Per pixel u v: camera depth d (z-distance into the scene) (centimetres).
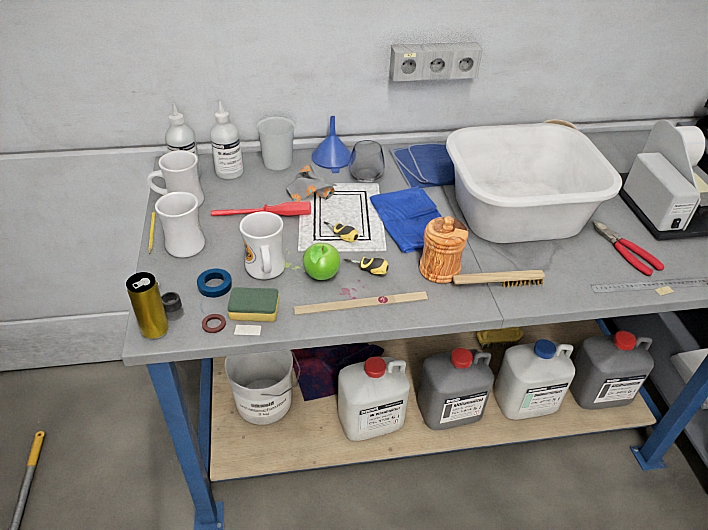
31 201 163.0
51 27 133.4
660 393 196.7
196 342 112.0
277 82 150.6
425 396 172.7
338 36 145.0
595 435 196.6
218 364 191.8
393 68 148.1
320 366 191.0
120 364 212.1
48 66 139.1
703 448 180.7
